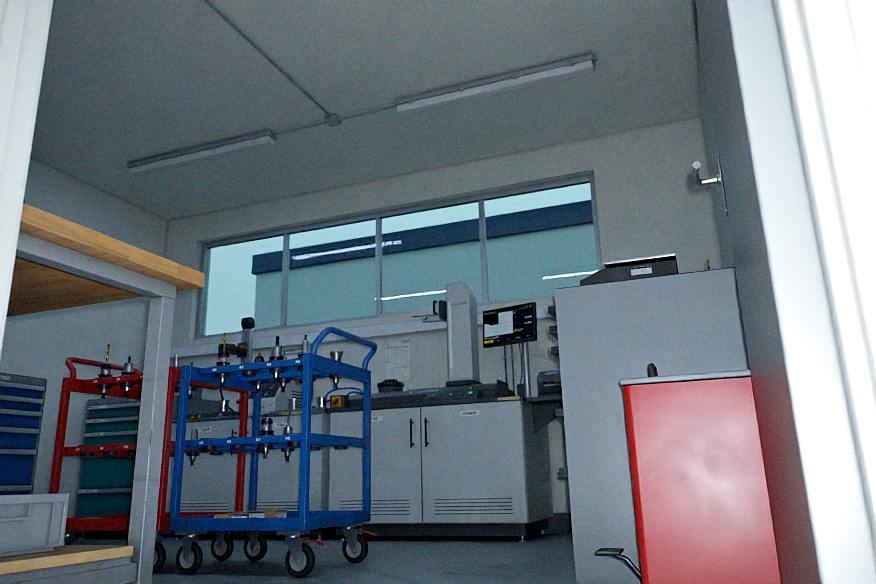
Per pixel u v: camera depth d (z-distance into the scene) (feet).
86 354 17.157
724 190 5.213
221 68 13.062
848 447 1.857
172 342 19.247
